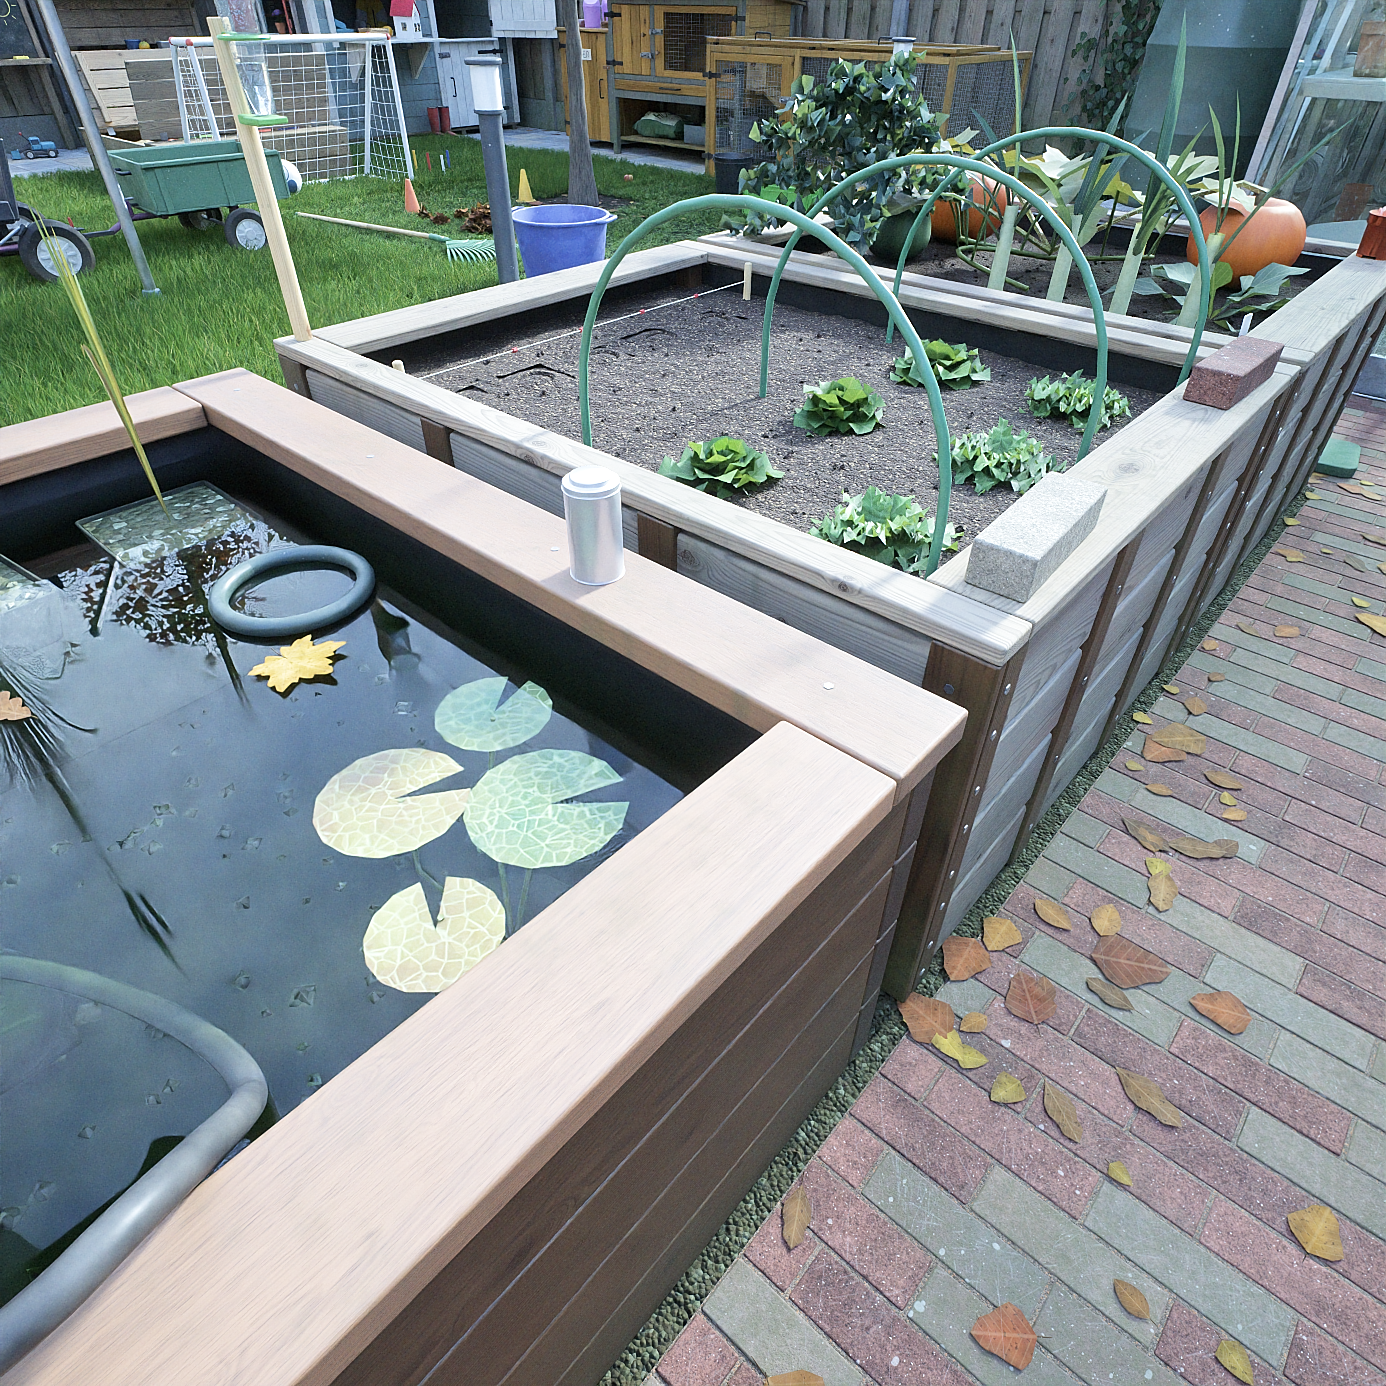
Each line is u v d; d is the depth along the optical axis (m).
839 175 2.032
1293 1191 0.973
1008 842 1.263
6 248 3.740
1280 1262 0.918
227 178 4.069
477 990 0.541
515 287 1.704
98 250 4.118
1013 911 1.267
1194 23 2.941
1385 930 1.247
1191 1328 0.871
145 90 5.145
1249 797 1.450
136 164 3.848
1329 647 1.784
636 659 0.858
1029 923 1.251
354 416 1.394
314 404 1.299
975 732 0.845
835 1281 0.901
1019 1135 1.018
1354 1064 1.088
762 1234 0.935
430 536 1.023
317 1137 0.471
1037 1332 0.868
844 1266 0.913
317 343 1.427
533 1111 0.483
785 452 1.288
